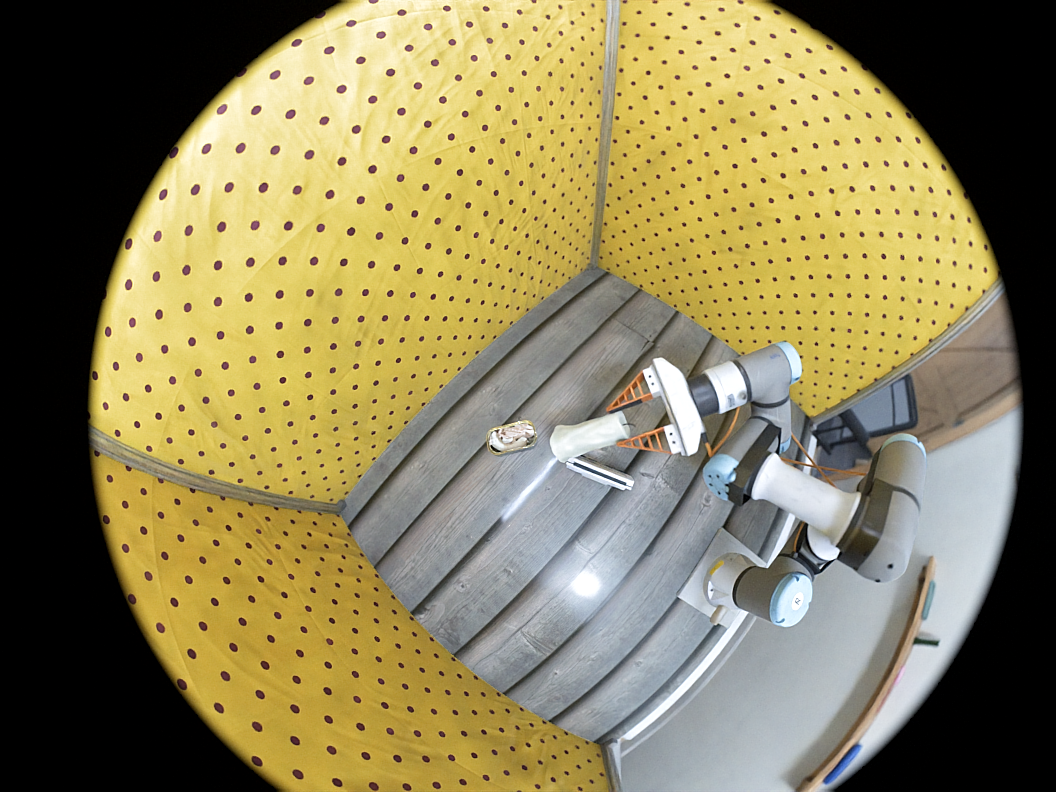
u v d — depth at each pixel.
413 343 0.432
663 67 0.142
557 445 0.375
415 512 0.477
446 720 0.185
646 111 0.255
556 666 0.352
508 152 0.278
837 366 0.375
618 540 0.453
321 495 0.407
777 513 0.445
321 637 0.174
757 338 0.533
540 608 0.405
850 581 0.450
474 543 0.455
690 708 0.614
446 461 0.520
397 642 0.288
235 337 0.141
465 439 0.538
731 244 0.406
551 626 0.389
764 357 0.249
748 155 0.220
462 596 0.412
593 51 0.140
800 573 0.225
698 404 0.286
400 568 0.428
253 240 0.103
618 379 0.586
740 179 0.274
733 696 0.508
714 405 0.282
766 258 0.367
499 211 0.370
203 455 0.131
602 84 0.224
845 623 0.337
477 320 0.538
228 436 0.172
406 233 0.275
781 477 0.205
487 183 0.306
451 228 0.328
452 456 0.524
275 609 0.141
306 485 0.358
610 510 0.477
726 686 0.592
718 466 0.259
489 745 0.170
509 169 0.309
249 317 0.149
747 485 0.238
